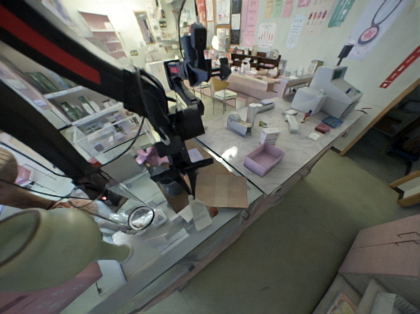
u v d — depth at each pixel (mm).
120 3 2048
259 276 1075
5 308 158
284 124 652
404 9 917
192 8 2111
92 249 180
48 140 174
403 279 552
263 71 1876
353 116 754
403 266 577
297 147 544
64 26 109
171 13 2462
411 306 544
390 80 1075
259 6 1453
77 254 156
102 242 243
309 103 674
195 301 990
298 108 739
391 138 2281
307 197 1482
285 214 1372
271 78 1762
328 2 1093
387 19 960
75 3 1862
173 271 647
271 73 1873
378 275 674
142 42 2538
